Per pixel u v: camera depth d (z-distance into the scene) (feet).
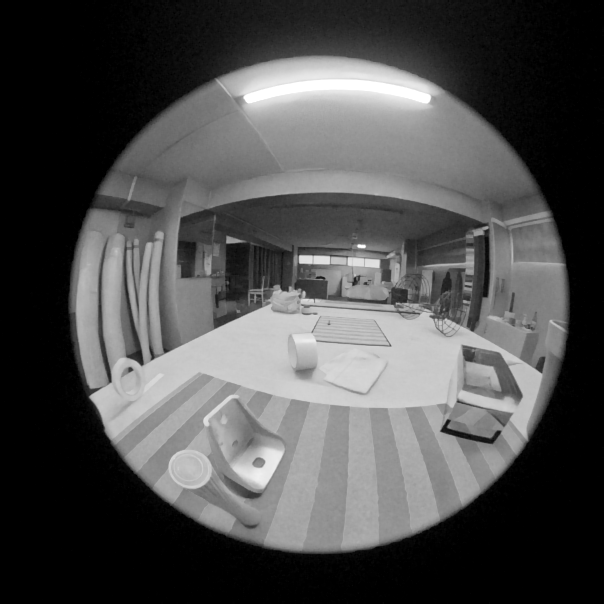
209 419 0.386
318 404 0.932
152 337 4.429
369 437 0.667
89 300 1.863
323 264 27.237
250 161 4.358
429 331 2.398
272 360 1.459
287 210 10.058
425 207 5.211
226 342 1.713
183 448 0.421
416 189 4.833
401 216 9.241
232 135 2.774
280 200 6.163
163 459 0.302
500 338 3.741
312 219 12.023
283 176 5.412
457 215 4.922
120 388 0.431
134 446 0.253
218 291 11.378
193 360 1.229
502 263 4.190
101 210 1.865
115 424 0.273
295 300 3.140
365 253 25.804
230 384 1.018
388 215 9.519
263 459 0.506
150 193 3.569
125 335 4.158
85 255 1.523
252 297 18.427
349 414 0.847
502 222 3.726
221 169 4.480
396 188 4.961
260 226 13.896
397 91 1.148
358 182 5.127
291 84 1.286
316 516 0.262
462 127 1.402
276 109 2.088
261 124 2.578
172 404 0.663
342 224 12.919
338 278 26.512
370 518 0.234
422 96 1.037
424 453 0.498
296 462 0.521
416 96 1.103
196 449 0.450
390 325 2.707
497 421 0.369
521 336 2.698
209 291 7.260
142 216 4.272
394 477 0.410
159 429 0.450
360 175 5.055
